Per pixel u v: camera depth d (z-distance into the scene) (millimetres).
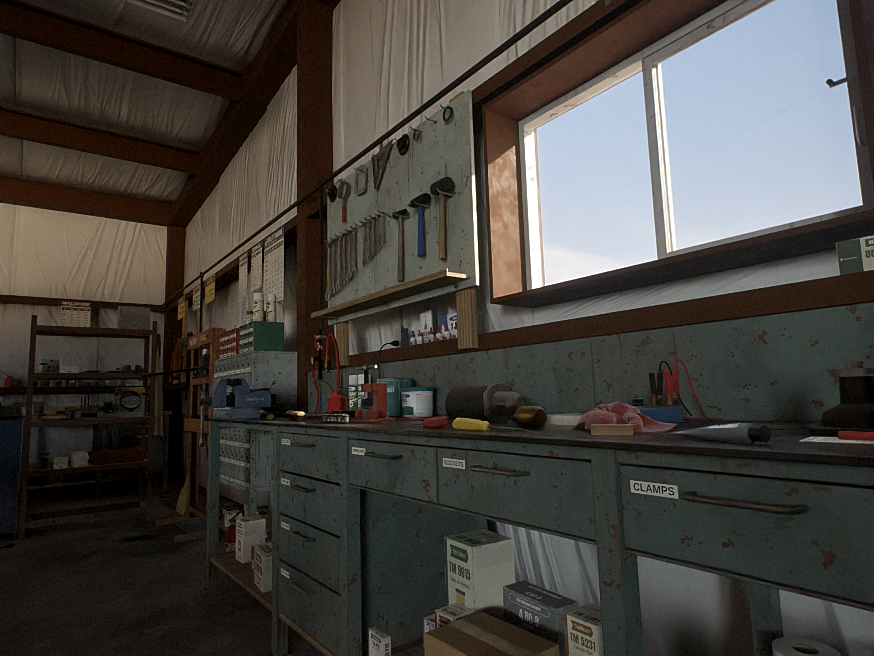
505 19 2443
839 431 824
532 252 2229
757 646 1239
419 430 1366
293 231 4103
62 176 6243
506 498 1165
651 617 1744
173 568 3310
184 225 7367
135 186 6631
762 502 763
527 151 2283
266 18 4250
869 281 1164
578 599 1974
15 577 3230
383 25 3305
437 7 2865
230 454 3697
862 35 1198
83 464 4470
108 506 4543
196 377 4503
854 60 1366
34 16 4072
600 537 963
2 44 4272
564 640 1564
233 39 4436
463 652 1403
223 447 3875
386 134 2766
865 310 1161
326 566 1822
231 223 5682
